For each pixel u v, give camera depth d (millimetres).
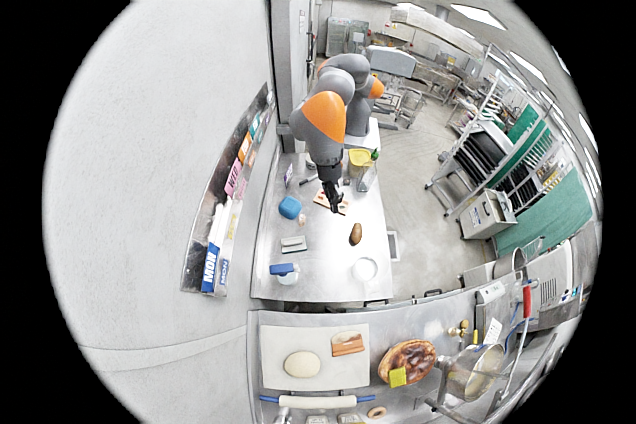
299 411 368
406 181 2118
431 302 636
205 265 271
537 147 862
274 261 694
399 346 474
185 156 236
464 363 256
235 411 209
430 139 2689
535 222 855
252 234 624
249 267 580
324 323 598
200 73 209
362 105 1020
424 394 378
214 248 309
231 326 379
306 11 719
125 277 102
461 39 1703
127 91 74
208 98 263
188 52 150
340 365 494
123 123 89
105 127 61
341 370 482
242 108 438
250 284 577
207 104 266
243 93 420
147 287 138
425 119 3074
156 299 150
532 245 868
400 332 575
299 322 594
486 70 3897
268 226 768
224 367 275
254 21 312
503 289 561
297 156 987
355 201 858
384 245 753
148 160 150
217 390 199
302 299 625
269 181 804
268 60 555
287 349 521
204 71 218
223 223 372
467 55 3738
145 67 84
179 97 180
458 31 1544
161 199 186
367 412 362
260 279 639
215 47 214
